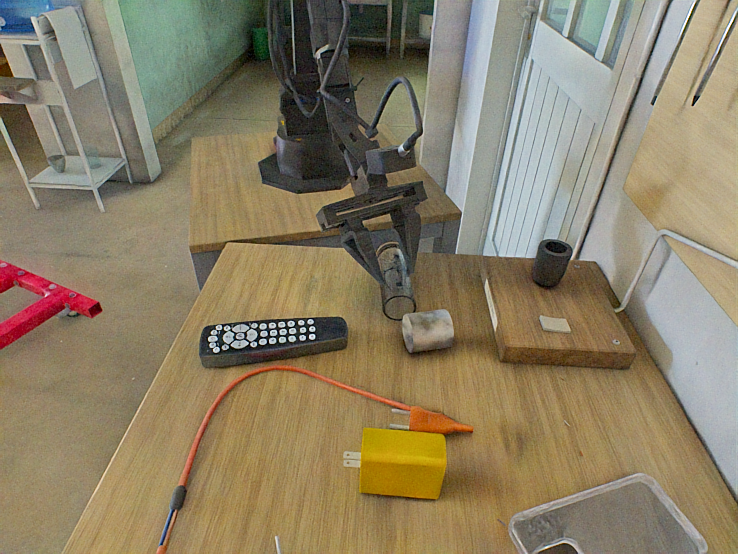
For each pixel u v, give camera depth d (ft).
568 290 2.038
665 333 1.824
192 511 1.338
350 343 1.885
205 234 2.533
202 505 1.352
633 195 1.994
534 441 1.550
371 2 15.996
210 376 1.731
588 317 1.901
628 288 2.111
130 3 8.896
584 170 2.623
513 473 1.457
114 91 7.747
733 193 1.424
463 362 1.820
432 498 1.368
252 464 1.457
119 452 1.477
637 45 2.131
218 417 1.590
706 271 1.524
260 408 1.624
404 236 2.131
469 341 1.912
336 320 1.883
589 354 1.767
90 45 7.275
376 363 1.804
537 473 1.459
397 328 1.962
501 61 5.334
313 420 1.591
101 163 8.202
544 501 1.389
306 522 1.322
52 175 7.780
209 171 3.156
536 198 4.704
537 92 4.846
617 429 1.596
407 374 1.764
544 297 1.995
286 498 1.375
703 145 1.570
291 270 2.264
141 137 8.286
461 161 6.940
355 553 1.261
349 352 1.846
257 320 1.871
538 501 1.388
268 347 1.755
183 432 1.541
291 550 1.262
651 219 1.852
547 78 4.561
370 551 1.266
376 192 1.962
